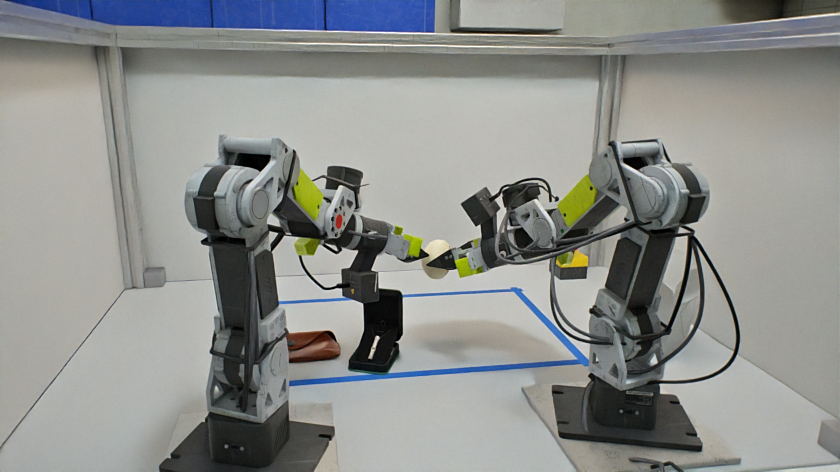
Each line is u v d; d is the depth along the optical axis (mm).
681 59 1210
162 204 1361
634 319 796
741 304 1068
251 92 1331
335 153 1397
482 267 1003
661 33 1205
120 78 1245
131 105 1297
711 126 1129
